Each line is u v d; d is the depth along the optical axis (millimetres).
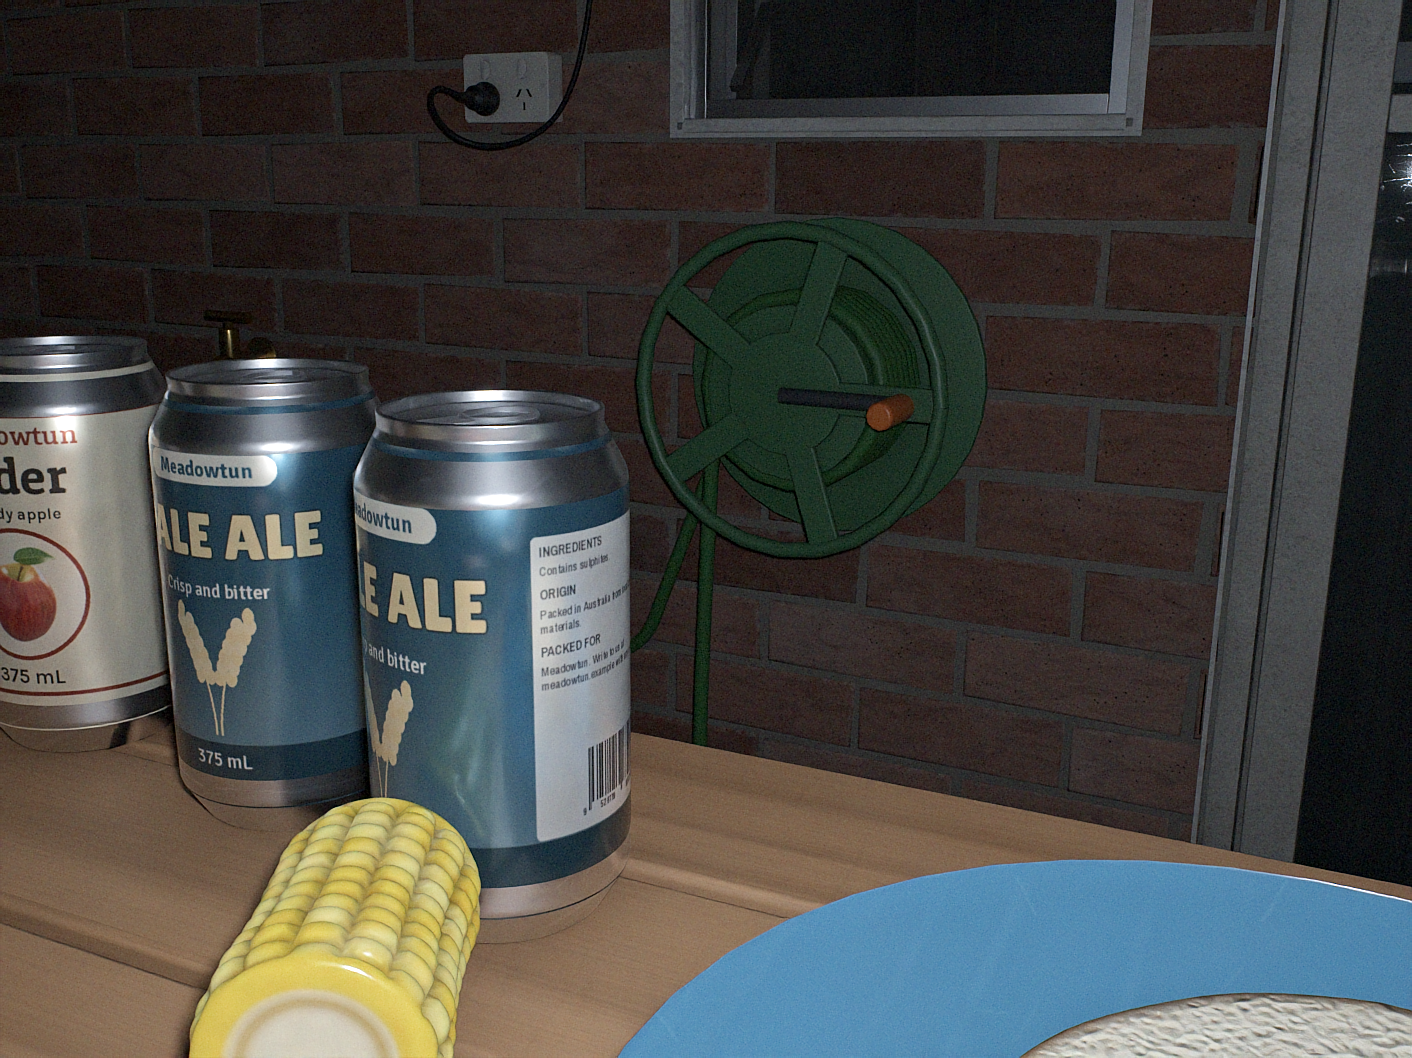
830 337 1302
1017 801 1515
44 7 1913
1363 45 1285
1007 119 1357
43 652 429
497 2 1589
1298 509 1400
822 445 1330
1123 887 332
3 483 416
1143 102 1298
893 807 413
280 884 282
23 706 434
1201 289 1312
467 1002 314
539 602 311
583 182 1591
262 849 384
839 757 1603
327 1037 248
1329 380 1360
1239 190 1281
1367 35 1281
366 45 1683
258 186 1809
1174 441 1355
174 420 365
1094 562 1419
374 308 1767
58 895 358
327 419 368
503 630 310
